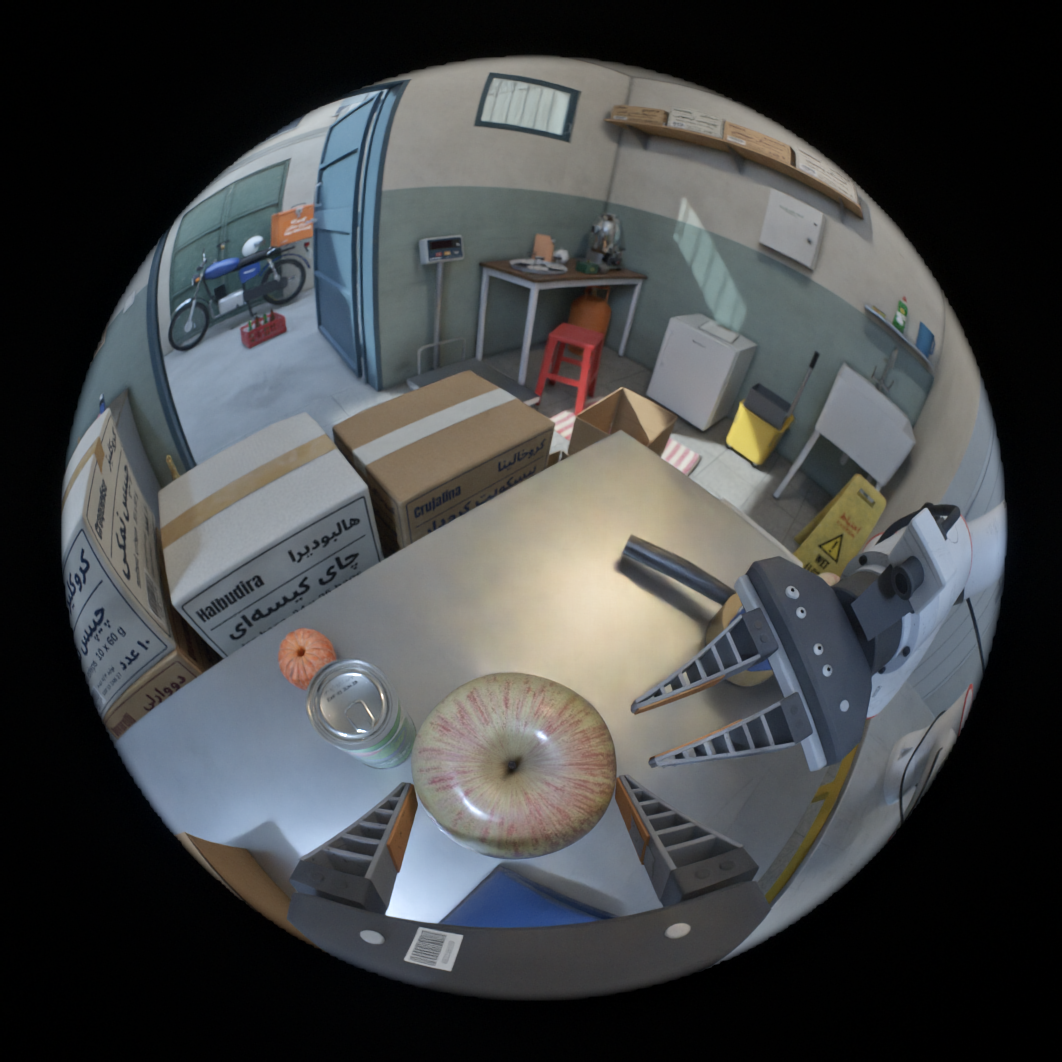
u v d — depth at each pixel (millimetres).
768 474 2231
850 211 1001
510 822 103
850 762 375
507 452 669
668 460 2117
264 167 1823
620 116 1421
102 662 204
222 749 272
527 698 130
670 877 72
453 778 111
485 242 1992
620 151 1893
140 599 282
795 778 328
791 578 174
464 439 657
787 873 271
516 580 478
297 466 499
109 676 220
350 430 642
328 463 511
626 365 2895
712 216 1840
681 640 449
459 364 2340
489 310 2410
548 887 252
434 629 421
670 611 475
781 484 2003
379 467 589
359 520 516
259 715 314
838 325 1655
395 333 2046
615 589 487
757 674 384
